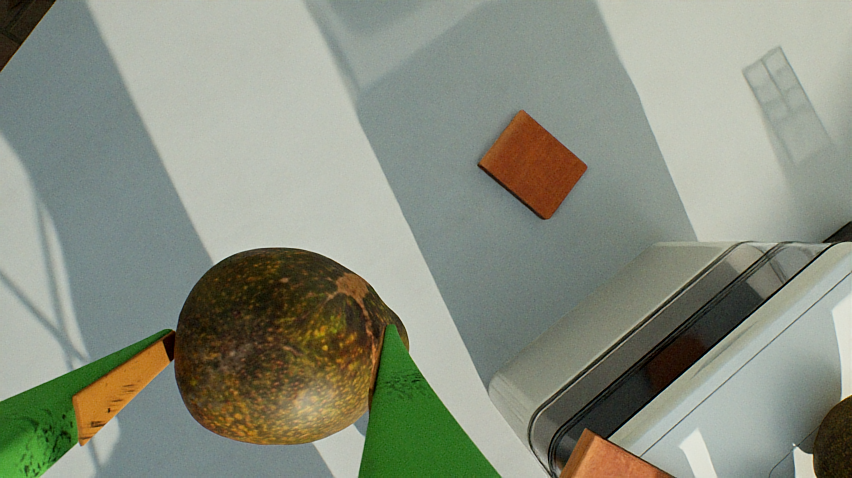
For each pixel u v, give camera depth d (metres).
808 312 0.403
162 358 0.174
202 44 0.591
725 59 0.703
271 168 0.606
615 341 0.521
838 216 0.736
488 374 0.653
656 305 0.531
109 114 0.576
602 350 0.522
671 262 0.599
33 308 0.566
